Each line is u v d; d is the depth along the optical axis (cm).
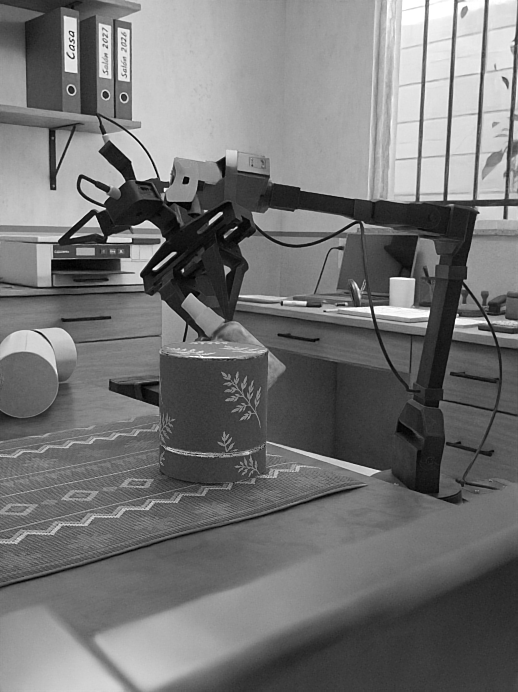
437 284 101.7
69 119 233.9
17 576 49.3
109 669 9.8
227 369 66.9
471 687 15.1
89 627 43.7
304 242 317.2
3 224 250.1
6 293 217.7
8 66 244.7
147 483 68.4
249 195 92.4
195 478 68.3
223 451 68.0
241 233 84.4
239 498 64.6
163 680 10.0
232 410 67.6
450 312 99.3
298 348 240.3
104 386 243.4
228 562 52.7
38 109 227.1
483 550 14.6
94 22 236.8
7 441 80.5
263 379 69.9
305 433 300.3
